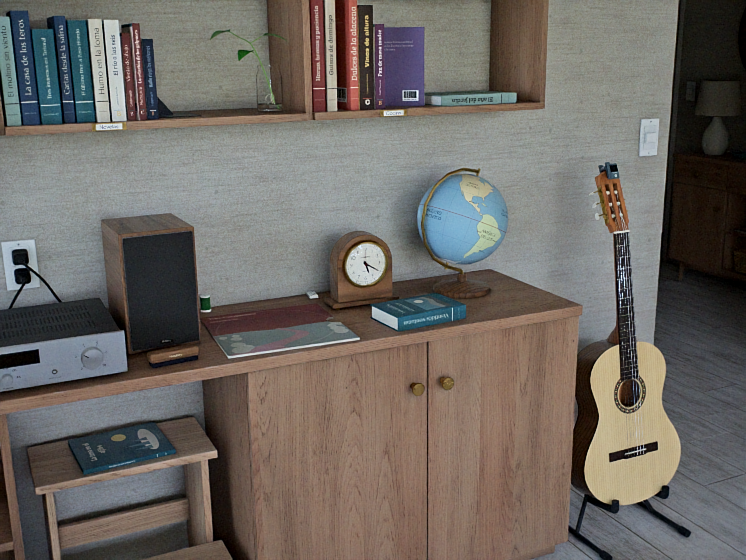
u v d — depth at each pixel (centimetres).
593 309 291.7
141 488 237.1
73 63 183.2
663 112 285.2
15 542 182.8
